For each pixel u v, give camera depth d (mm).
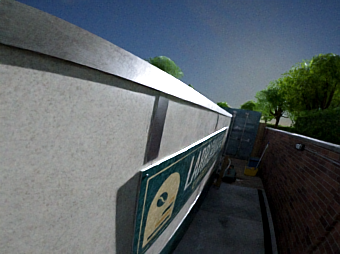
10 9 78
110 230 335
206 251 1560
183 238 1809
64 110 191
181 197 940
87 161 247
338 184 1083
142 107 360
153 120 421
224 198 3119
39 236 160
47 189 182
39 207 169
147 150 429
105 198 304
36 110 156
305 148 2101
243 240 1781
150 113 398
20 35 104
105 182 297
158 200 576
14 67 118
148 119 397
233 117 6643
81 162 236
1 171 124
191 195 1338
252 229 2048
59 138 193
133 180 396
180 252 1523
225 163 3446
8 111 126
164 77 402
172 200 764
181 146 696
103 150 278
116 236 364
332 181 1200
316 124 2679
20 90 133
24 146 149
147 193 471
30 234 147
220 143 2534
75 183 229
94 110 239
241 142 6602
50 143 182
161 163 516
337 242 664
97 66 212
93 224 276
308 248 913
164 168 552
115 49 231
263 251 1504
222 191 3459
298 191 1875
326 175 1353
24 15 95
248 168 4714
